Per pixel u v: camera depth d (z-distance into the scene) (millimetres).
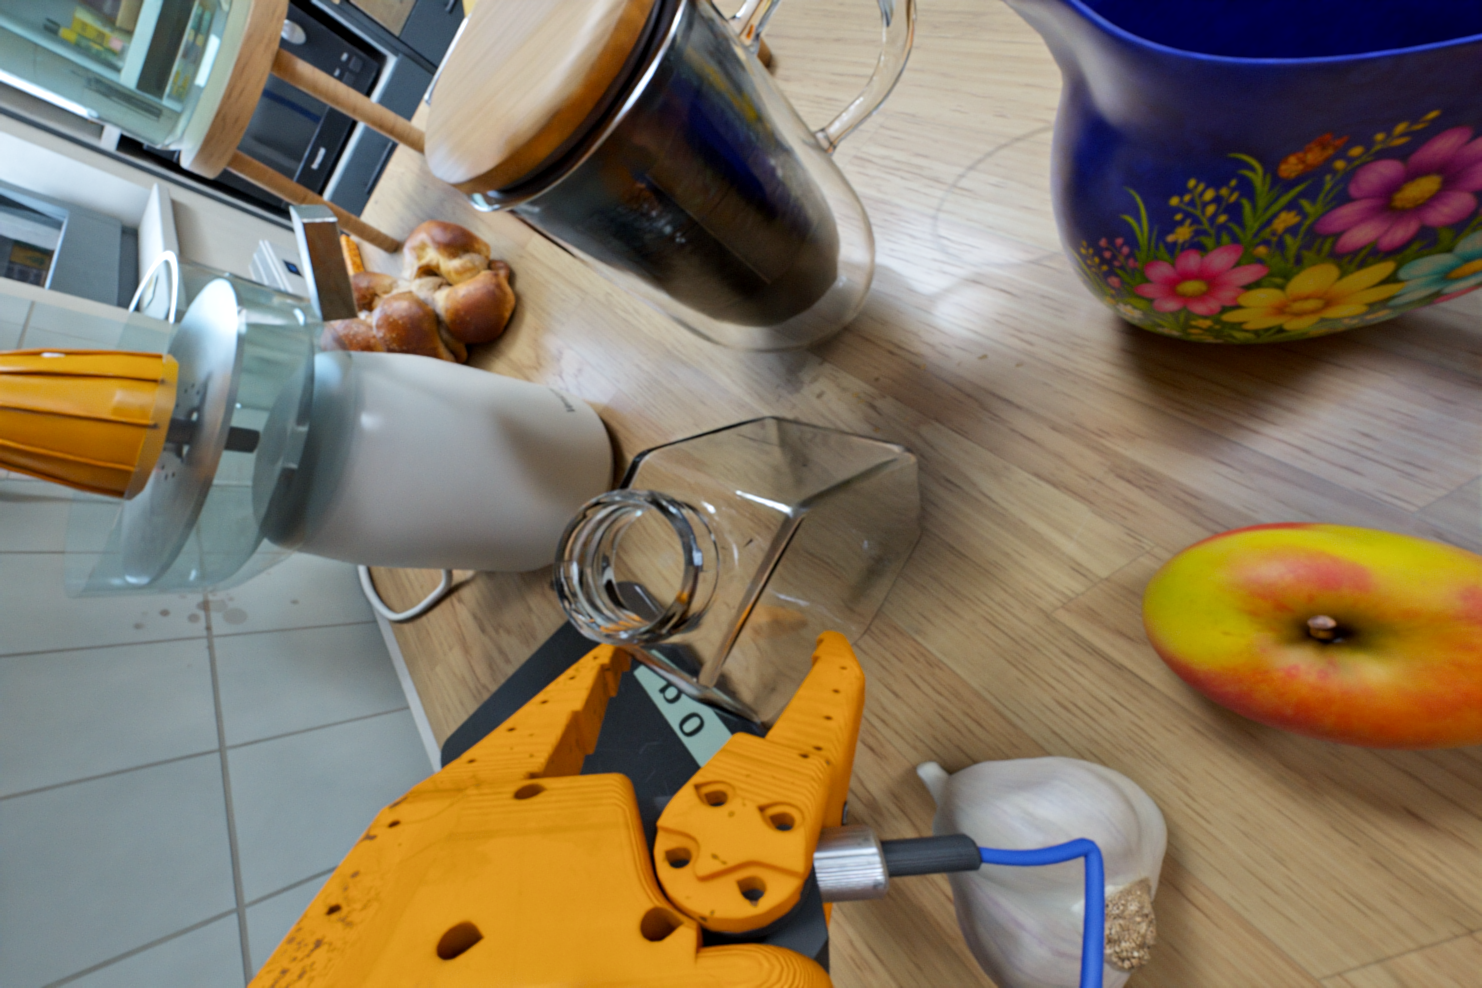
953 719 176
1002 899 120
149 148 1097
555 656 267
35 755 243
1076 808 119
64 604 305
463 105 127
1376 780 123
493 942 53
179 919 223
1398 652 92
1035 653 166
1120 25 107
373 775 312
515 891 58
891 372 209
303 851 264
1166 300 113
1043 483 172
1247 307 105
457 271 361
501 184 119
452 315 356
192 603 345
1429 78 56
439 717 349
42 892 210
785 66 269
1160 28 114
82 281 759
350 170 1262
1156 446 157
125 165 1082
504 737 100
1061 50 89
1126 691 152
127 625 313
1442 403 127
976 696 173
